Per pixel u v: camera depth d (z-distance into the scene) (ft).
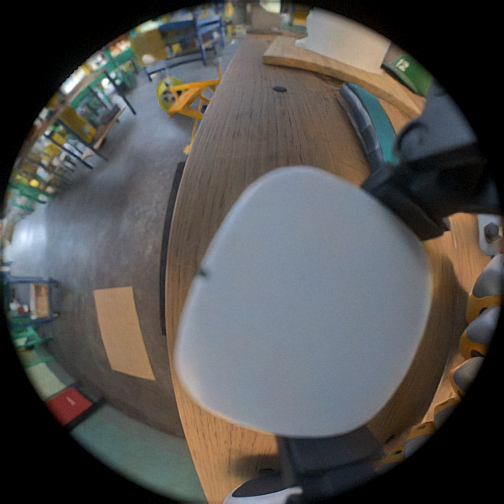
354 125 0.278
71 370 2.685
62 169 3.369
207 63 4.991
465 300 0.194
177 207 0.246
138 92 4.808
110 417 2.064
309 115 0.276
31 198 2.779
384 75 0.316
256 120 0.273
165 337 2.998
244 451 0.173
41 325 2.934
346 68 0.286
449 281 0.209
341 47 0.228
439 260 0.219
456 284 0.206
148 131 3.928
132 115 4.281
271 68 0.332
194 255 0.234
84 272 3.254
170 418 2.607
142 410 2.613
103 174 3.755
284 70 0.328
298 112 0.278
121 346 2.926
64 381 2.125
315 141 0.262
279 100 0.287
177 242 0.238
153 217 3.385
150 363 2.892
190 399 0.199
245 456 0.169
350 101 0.235
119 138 4.030
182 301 0.225
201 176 0.253
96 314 3.067
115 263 3.259
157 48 2.834
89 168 3.758
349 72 0.277
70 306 3.098
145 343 2.971
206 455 0.168
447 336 0.186
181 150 3.659
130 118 4.245
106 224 3.433
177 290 0.228
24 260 3.542
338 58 0.287
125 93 5.057
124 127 4.148
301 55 0.297
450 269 0.214
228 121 0.274
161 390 2.771
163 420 2.580
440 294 0.207
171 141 3.747
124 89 4.894
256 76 0.317
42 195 3.239
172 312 0.223
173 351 0.214
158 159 3.655
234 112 0.280
